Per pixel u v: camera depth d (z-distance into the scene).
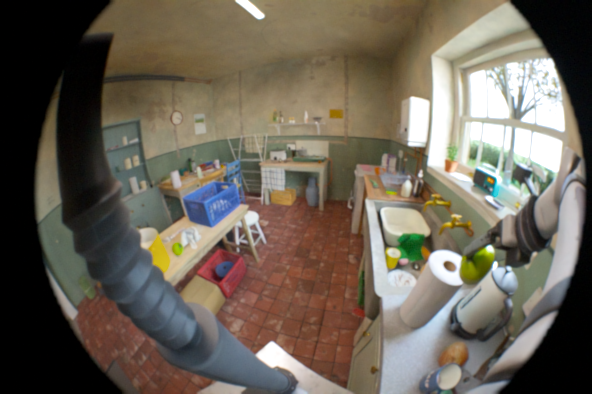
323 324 1.083
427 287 0.299
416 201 1.193
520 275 0.194
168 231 1.006
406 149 1.805
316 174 3.154
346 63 2.248
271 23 1.204
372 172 2.043
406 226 1.191
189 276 1.413
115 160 1.207
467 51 0.530
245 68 2.588
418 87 1.265
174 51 1.166
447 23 0.447
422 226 0.998
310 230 2.345
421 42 0.925
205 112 2.901
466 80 0.754
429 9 0.536
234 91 2.851
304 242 2.101
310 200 2.967
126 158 1.344
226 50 1.667
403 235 0.893
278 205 3.067
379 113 2.464
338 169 3.016
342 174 3.034
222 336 0.067
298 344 0.914
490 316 0.175
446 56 0.753
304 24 1.281
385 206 1.260
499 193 0.551
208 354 0.050
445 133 1.076
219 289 1.228
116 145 1.182
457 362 0.141
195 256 0.855
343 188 3.134
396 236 0.936
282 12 1.012
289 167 2.725
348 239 2.134
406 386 0.162
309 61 2.361
